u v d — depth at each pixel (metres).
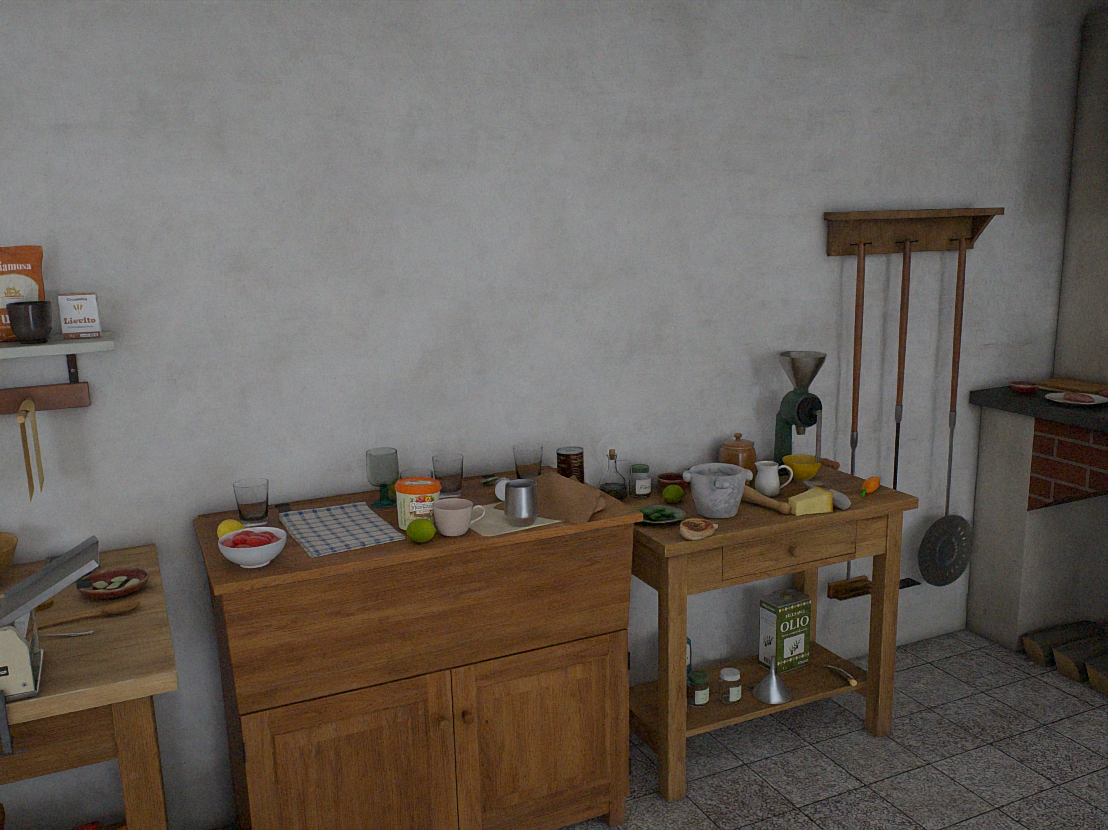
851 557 2.927
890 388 3.491
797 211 3.177
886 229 3.312
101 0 2.251
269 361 2.560
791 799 2.800
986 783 2.854
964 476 3.730
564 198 2.827
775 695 3.006
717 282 3.098
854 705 3.315
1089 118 3.569
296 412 2.615
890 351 3.459
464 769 2.432
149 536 2.516
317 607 2.187
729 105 2.998
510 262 2.793
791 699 3.025
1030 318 3.722
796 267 3.216
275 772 2.226
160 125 2.349
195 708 2.649
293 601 2.160
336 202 2.559
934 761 2.973
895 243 3.340
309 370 2.609
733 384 3.198
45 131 2.251
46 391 2.331
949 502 3.722
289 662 2.188
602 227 2.895
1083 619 3.809
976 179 3.479
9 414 2.328
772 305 3.204
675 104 2.920
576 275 2.888
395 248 2.647
